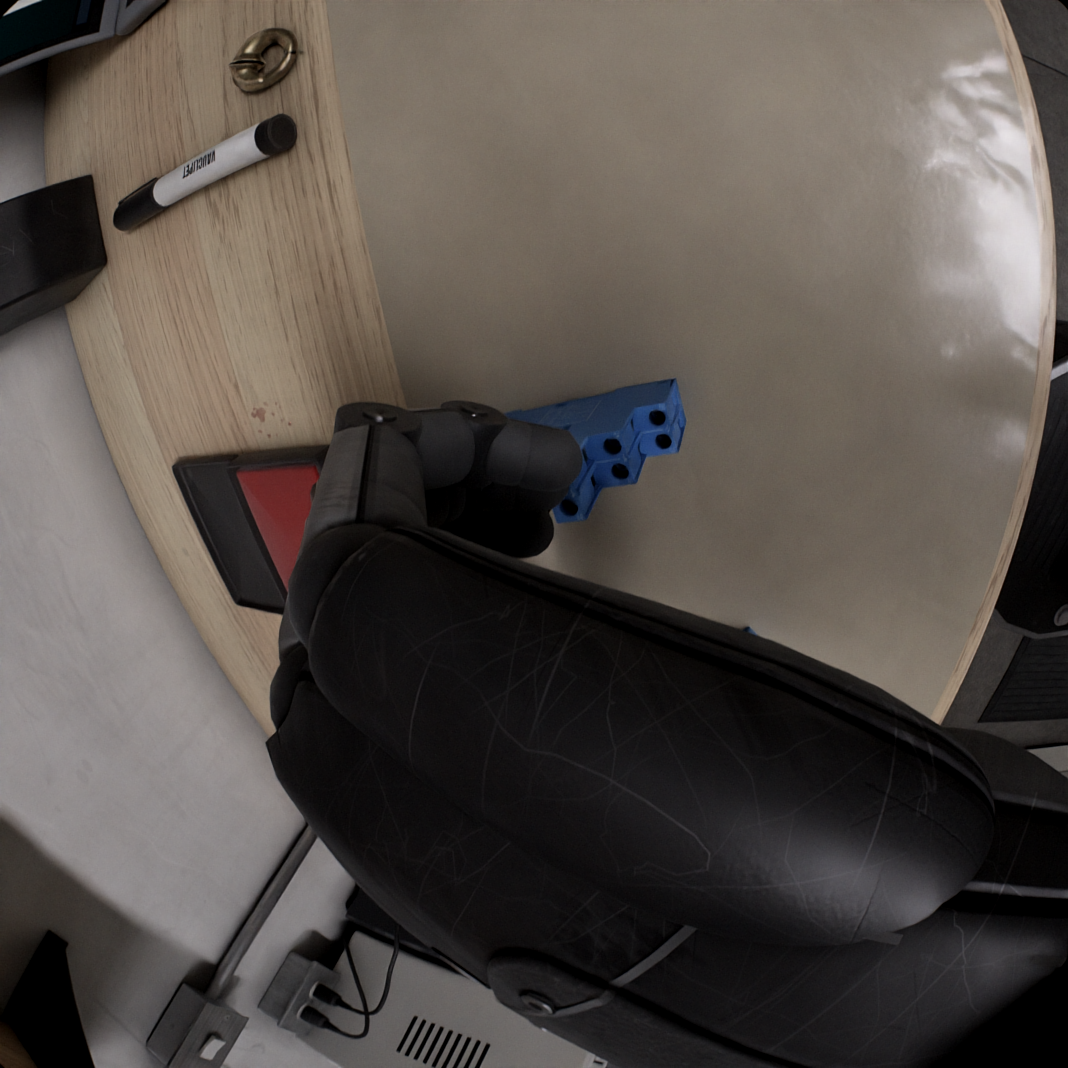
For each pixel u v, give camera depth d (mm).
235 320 212
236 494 255
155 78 139
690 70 108
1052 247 89
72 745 276
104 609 320
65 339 261
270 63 132
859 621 192
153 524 342
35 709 248
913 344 131
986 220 97
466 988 477
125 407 279
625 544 211
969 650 180
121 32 107
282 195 170
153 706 361
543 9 105
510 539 107
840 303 135
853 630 195
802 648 209
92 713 300
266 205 174
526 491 96
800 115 105
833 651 204
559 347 176
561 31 110
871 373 142
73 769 273
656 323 160
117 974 240
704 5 91
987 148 82
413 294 180
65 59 122
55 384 261
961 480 146
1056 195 402
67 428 279
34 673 252
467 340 185
